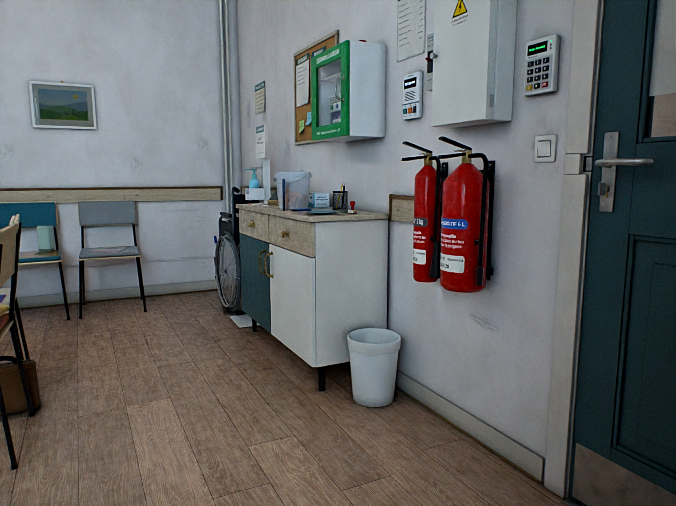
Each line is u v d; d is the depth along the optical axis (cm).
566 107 154.7
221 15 434.7
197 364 282.1
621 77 138.8
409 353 239.8
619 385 145.8
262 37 390.3
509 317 181.4
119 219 413.3
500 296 184.6
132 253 383.8
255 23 402.5
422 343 229.9
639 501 142.3
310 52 312.6
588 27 144.8
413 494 166.7
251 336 331.3
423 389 229.5
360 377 228.5
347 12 270.4
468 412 204.8
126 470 180.5
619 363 145.4
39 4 380.3
